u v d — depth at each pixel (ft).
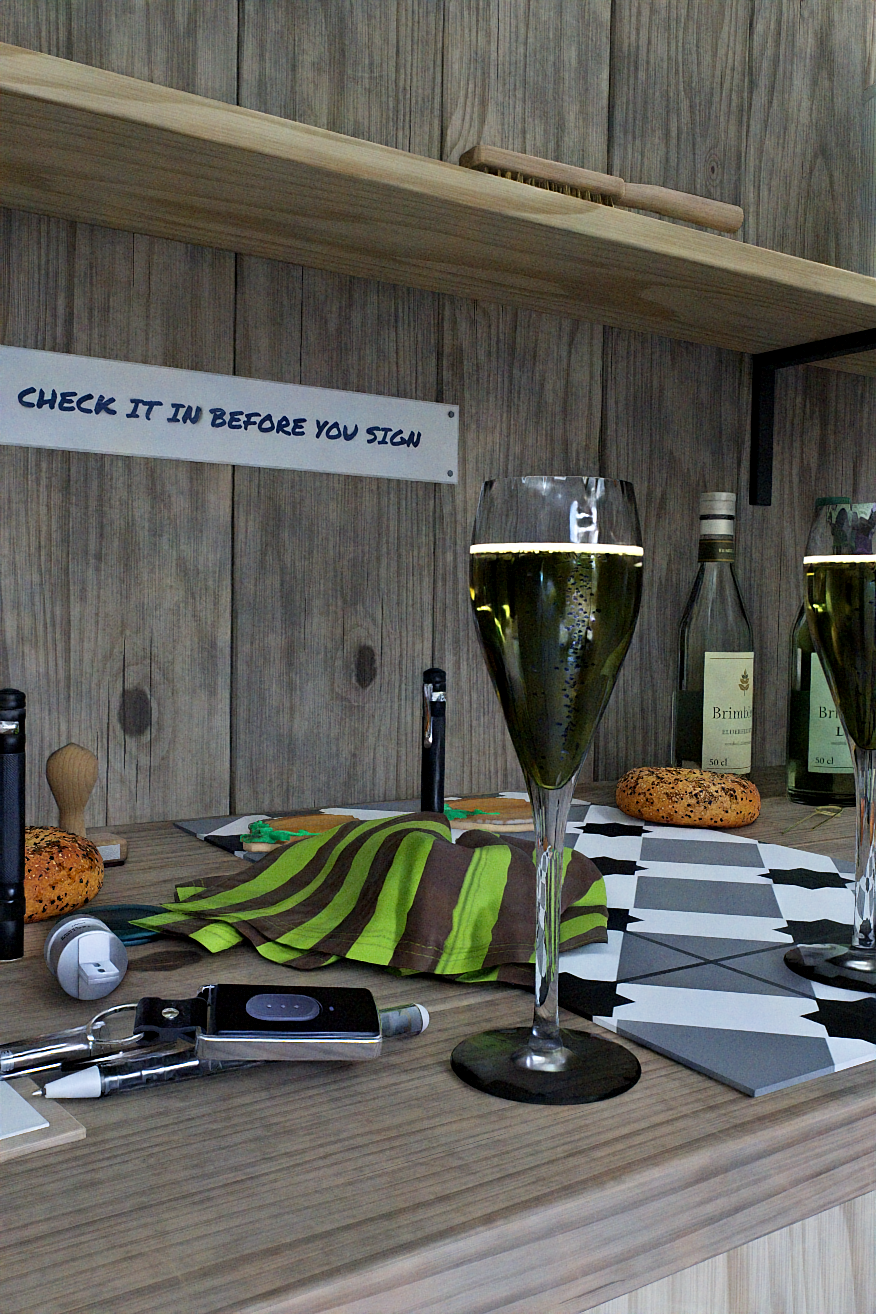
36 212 2.694
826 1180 1.268
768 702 4.170
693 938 1.887
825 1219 1.415
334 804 3.211
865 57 4.320
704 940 1.877
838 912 2.067
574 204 2.754
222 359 2.979
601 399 3.691
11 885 1.730
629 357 3.740
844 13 4.246
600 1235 1.087
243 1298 0.908
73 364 2.767
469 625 3.437
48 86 2.083
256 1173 1.107
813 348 3.834
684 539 3.908
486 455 3.446
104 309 2.808
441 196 2.552
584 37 3.586
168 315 2.896
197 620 2.970
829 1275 1.424
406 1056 1.401
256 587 3.056
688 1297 1.288
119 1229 1.005
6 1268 0.943
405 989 1.645
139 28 2.828
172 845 2.590
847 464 4.358
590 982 1.656
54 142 2.280
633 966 1.734
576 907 1.962
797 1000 1.595
